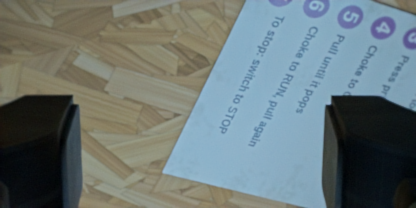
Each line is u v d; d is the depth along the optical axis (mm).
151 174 649
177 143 639
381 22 615
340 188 164
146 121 627
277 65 619
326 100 640
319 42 615
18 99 176
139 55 600
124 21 587
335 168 164
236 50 609
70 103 175
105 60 598
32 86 600
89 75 602
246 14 596
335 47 619
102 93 610
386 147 153
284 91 631
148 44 597
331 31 612
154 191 657
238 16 597
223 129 639
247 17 598
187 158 646
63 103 173
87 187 647
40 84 600
